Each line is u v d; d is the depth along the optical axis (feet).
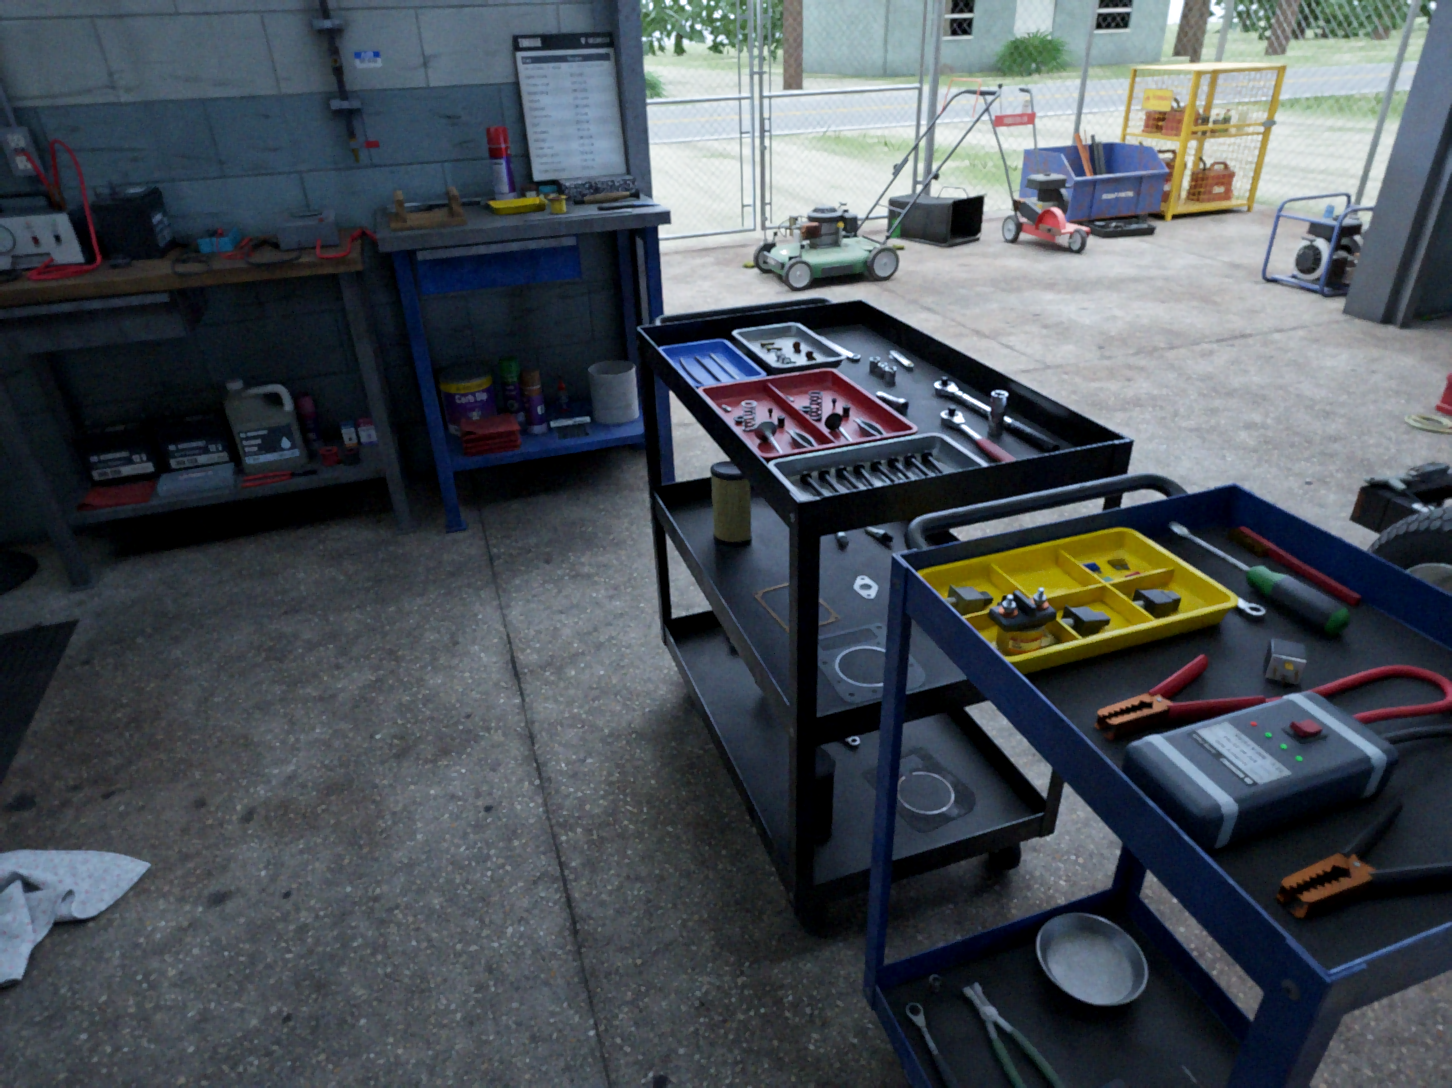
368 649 7.575
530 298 10.015
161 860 5.670
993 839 4.963
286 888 5.449
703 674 6.465
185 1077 4.465
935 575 3.157
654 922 5.154
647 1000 4.740
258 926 5.220
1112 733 2.534
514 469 10.635
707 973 4.864
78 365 8.914
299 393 9.694
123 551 9.210
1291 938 1.775
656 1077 4.388
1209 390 12.125
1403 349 13.309
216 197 8.644
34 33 7.688
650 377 5.877
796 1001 4.707
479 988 4.832
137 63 7.998
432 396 8.661
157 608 8.243
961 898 5.227
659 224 8.481
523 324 10.120
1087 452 3.887
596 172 9.446
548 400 10.615
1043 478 3.875
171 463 9.109
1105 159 23.092
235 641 7.742
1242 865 2.133
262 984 4.895
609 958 4.963
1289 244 19.508
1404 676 2.715
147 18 7.880
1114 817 2.228
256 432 8.925
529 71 8.943
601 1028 4.614
